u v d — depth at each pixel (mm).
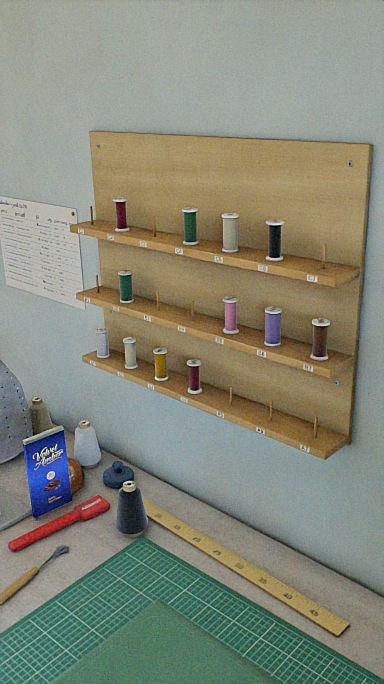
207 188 1033
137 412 1354
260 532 1202
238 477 1199
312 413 1020
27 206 1407
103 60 1126
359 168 848
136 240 1089
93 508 1240
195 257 1007
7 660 932
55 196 1332
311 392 1009
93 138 1183
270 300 1012
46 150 1308
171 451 1314
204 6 953
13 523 1222
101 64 1132
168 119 1063
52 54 1212
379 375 931
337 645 945
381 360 922
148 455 1372
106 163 1179
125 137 1126
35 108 1293
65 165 1280
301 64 874
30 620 1000
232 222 964
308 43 859
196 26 973
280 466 1118
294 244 951
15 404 1389
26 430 1427
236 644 948
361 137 846
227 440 1190
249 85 939
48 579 1086
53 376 1541
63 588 1066
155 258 1163
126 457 1430
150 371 1220
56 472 1235
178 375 1200
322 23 838
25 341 1583
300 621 989
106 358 1283
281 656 926
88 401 1469
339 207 884
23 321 1562
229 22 932
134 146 1118
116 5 1069
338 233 897
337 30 827
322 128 880
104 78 1137
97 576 1085
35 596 1051
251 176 969
